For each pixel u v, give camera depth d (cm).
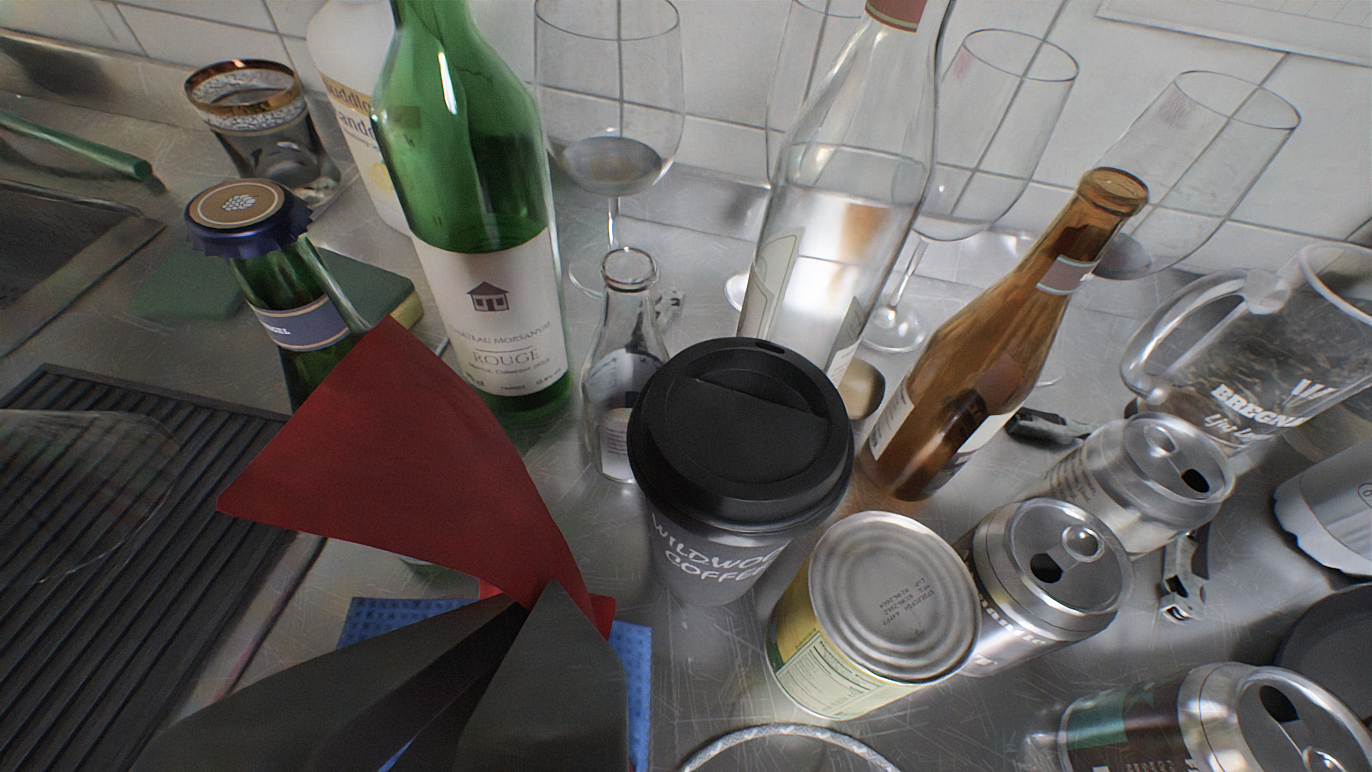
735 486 20.8
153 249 45.9
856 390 39.3
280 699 7.3
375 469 13.4
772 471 21.7
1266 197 44.0
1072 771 28.7
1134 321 52.9
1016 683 32.7
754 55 42.7
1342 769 21.0
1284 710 24.9
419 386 20.5
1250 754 21.0
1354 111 38.6
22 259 55.2
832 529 26.3
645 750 28.6
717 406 23.2
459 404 22.4
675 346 45.4
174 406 36.9
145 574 30.9
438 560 11.4
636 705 29.7
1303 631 34.8
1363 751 21.8
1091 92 40.6
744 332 31.7
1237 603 37.1
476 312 30.7
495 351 33.3
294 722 6.7
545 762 6.3
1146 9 36.1
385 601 31.5
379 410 16.5
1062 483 32.5
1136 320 53.0
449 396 22.3
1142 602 36.4
